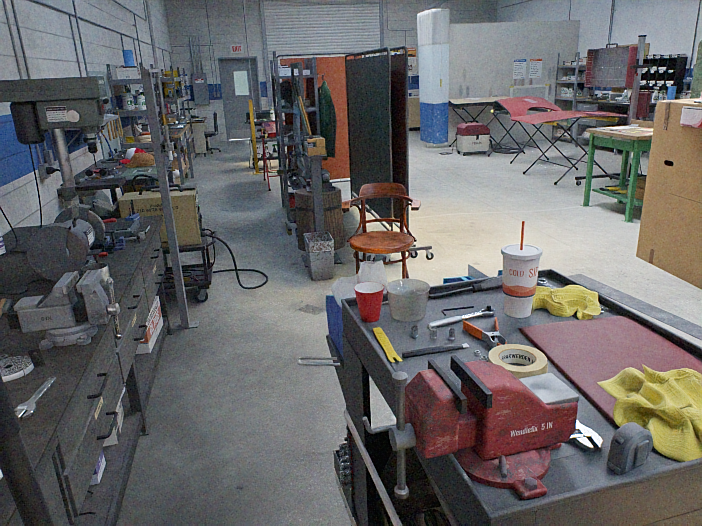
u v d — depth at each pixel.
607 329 1.358
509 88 11.763
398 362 1.270
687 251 4.193
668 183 4.339
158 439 2.661
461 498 0.892
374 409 2.819
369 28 14.551
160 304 3.672
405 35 14.823
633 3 10.043
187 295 4.406
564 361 1.229
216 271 4.879
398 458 0.896
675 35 9.177
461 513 0.900
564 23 11.554
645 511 0.885
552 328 1.374
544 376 0.972
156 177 4.414
